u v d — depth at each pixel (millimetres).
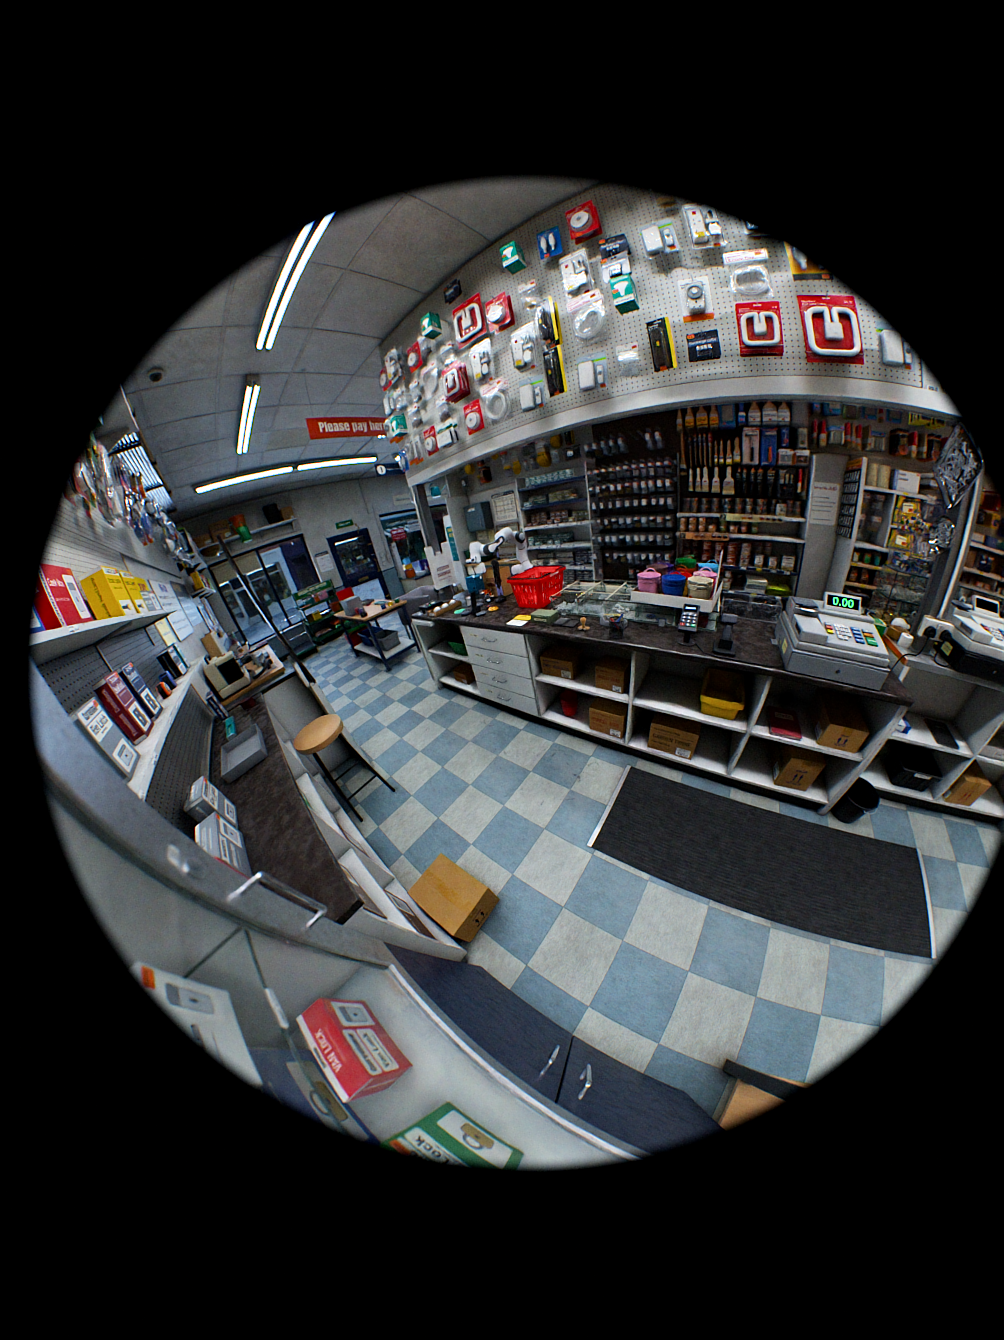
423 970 419
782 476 1731
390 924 522
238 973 175
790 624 962
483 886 993
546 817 1459
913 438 842
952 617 555
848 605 805
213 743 1036
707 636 1243
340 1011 231
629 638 1342
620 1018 621
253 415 1511
